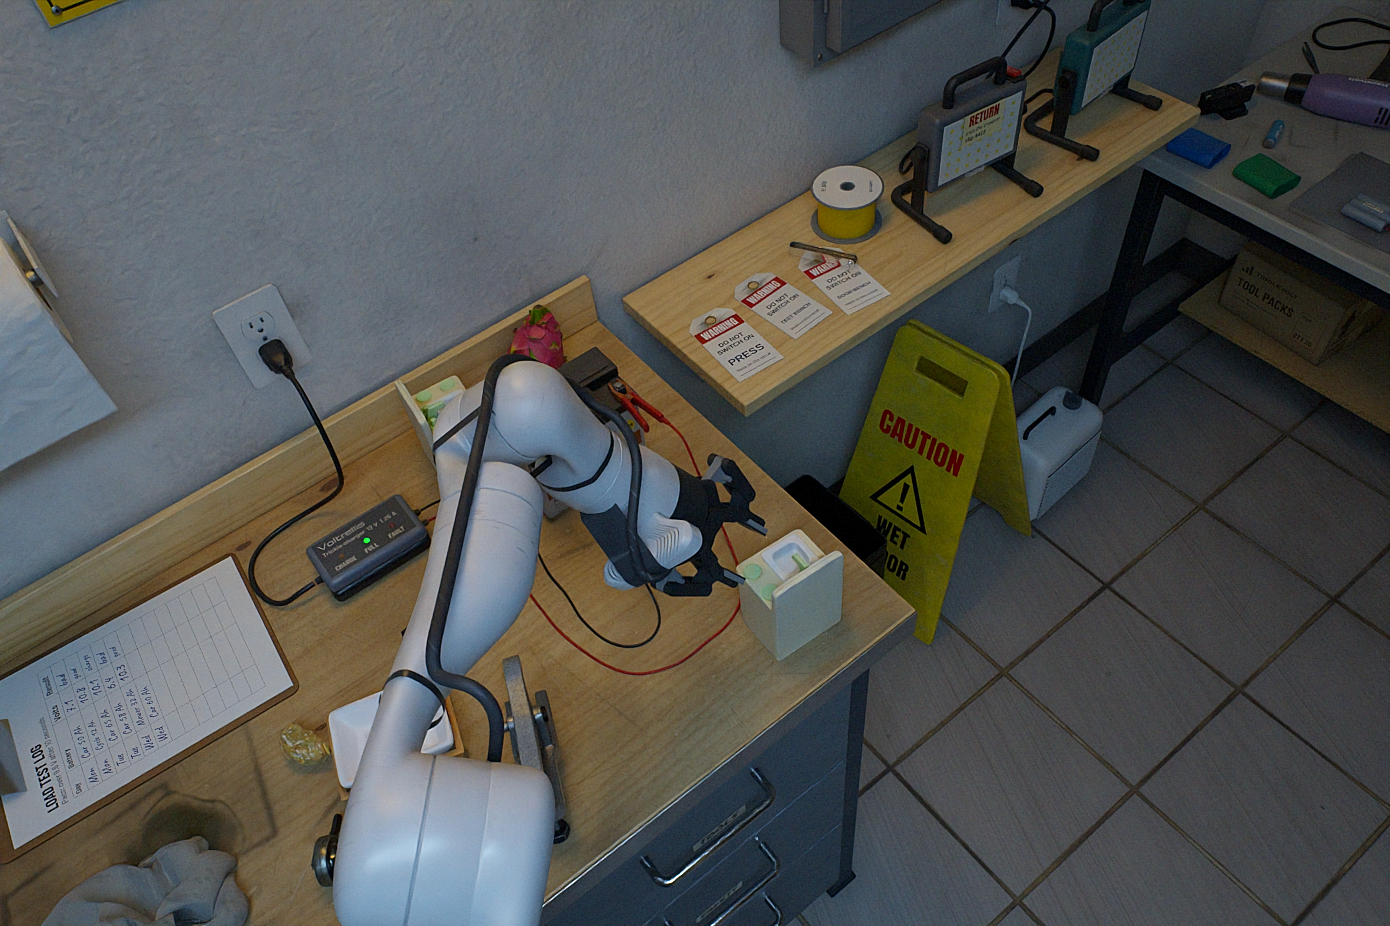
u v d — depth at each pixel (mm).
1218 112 1852
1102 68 1540
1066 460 2135
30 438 933
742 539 1206
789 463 2074
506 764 575
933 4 1423
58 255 984
